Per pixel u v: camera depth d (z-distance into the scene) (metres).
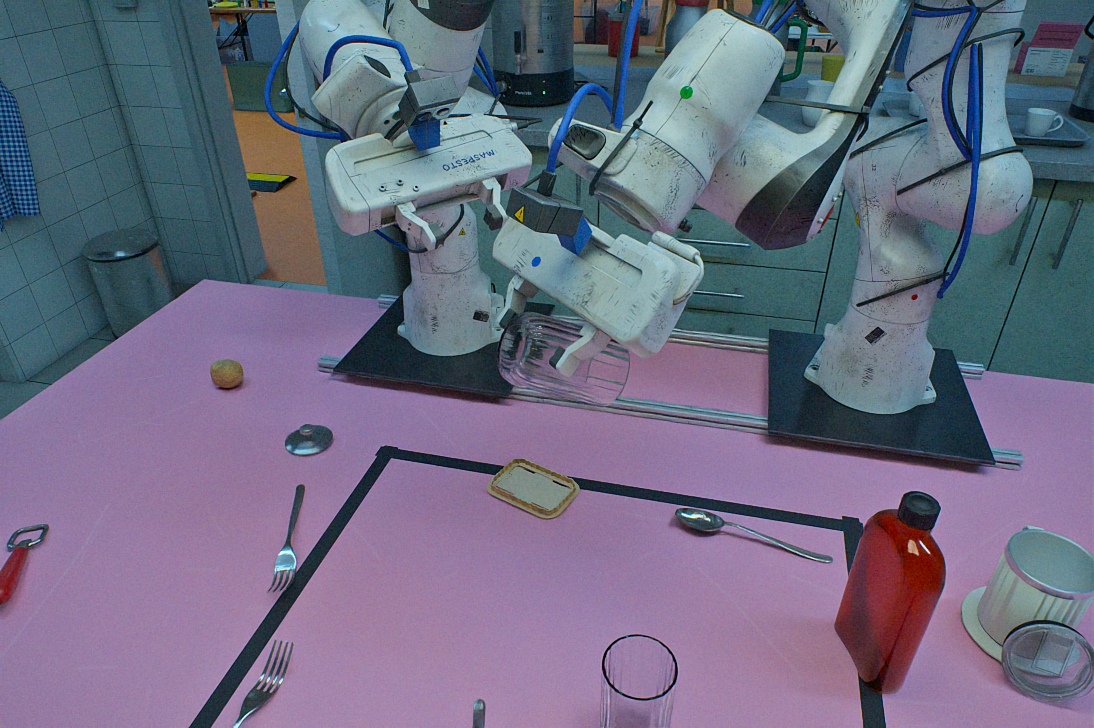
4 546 0.891
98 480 0.992
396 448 1.044
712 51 0.567
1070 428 1.066
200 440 1.064
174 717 0.702
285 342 1.296
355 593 0.828
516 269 0.645
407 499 0.956
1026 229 1.667
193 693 0.724
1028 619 0.715
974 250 1.761
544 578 0.844
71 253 2.664
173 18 2.561
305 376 1.204
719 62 0.565
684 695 0.718
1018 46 5.456
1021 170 0.831
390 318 1.312
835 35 0.685
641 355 0.563
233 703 0.714
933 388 1.094
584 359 0.596
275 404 1.138
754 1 1.950
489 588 0.832
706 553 0.873
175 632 0.785
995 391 1.148
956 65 0.775
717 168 0.645
